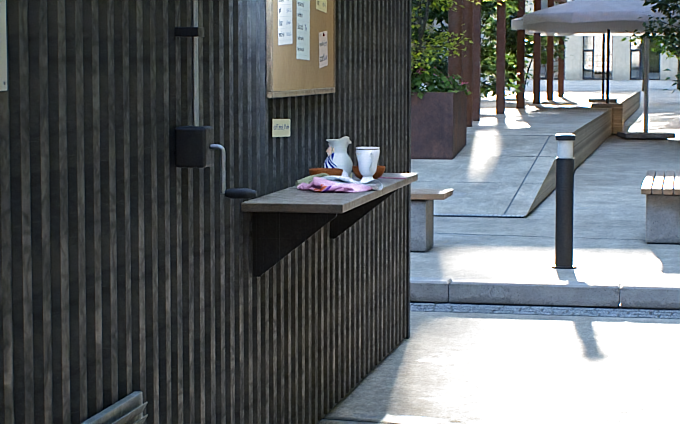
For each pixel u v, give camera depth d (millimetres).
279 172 5802
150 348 4437
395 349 8255
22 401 3577
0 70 3405
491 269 11437
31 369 3611
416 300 9832
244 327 5408
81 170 3887
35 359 3673
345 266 6949
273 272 5729
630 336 8647
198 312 4865
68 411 3834
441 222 14785
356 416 6695
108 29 4053
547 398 7053
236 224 5274
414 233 12442
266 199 5399
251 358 5457
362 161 6055
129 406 4185
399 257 8318
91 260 3983
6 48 3433
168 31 4575
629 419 6639
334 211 5223
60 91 3749
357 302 7252
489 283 9746
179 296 4667
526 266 11605
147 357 4436
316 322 6418
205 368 4983
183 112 4705
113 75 4096
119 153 4176
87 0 3930
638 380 7452
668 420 6621
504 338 8584
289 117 5920
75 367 3896
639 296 9575
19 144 3531
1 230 3439
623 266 11606
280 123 5783
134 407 4223
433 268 11492
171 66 4586
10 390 3500
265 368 5644
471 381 7428
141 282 4336
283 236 5413
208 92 4918
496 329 8872
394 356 8059
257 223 5427
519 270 11383
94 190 3977
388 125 7938
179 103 4632
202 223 4875
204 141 4559
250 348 5442
